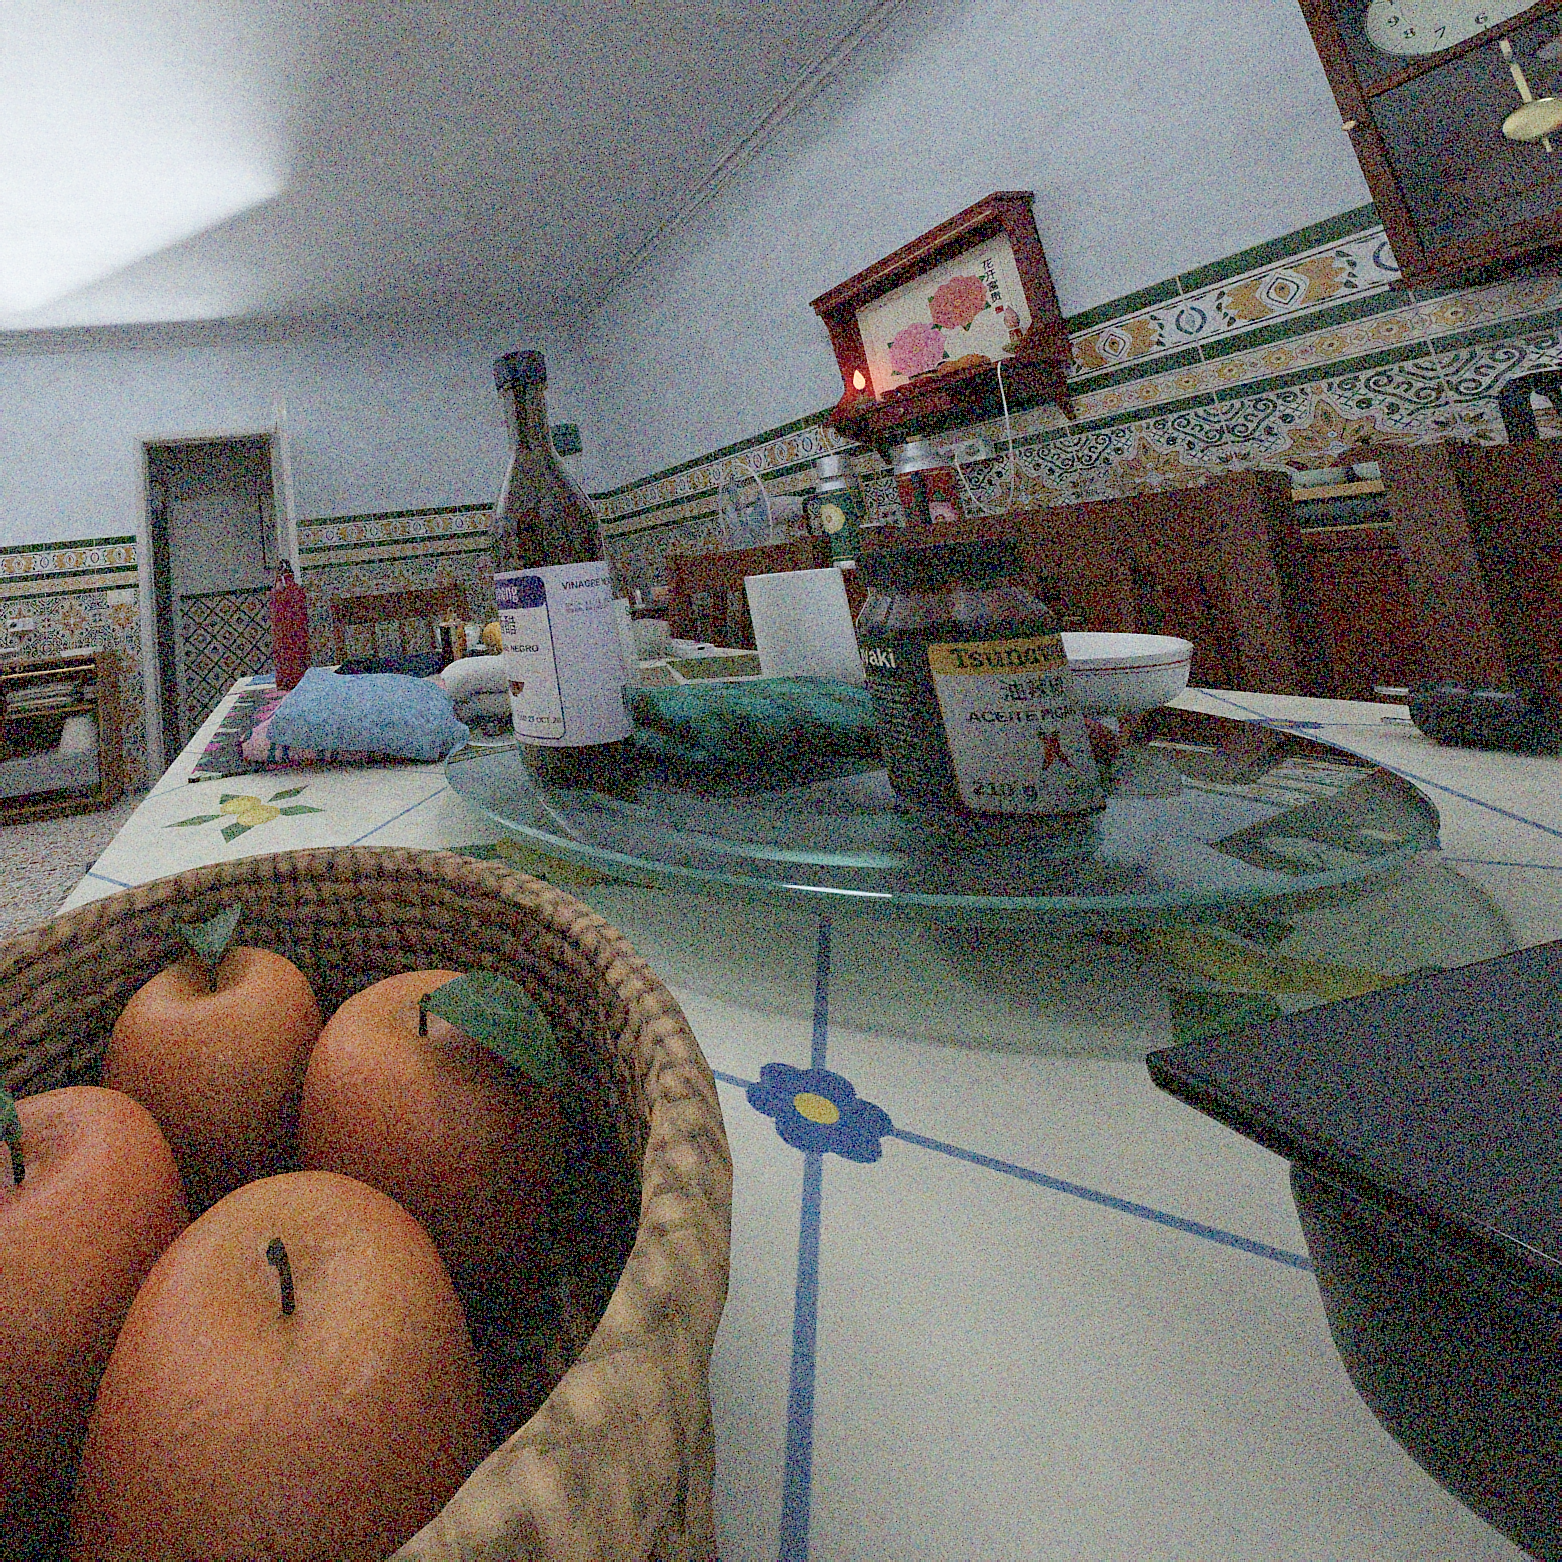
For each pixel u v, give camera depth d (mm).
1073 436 1726
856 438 2238
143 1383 87
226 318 3861
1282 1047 105
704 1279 81
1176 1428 106
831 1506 102
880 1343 122
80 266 3144
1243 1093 97
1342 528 1067
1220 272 1435
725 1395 117
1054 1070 178
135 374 3937
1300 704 468
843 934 252
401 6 1956
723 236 2973
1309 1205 95
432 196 2905
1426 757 354
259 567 4928
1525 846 259
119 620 3679
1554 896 227
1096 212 1645
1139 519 641
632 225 3336
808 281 2531
